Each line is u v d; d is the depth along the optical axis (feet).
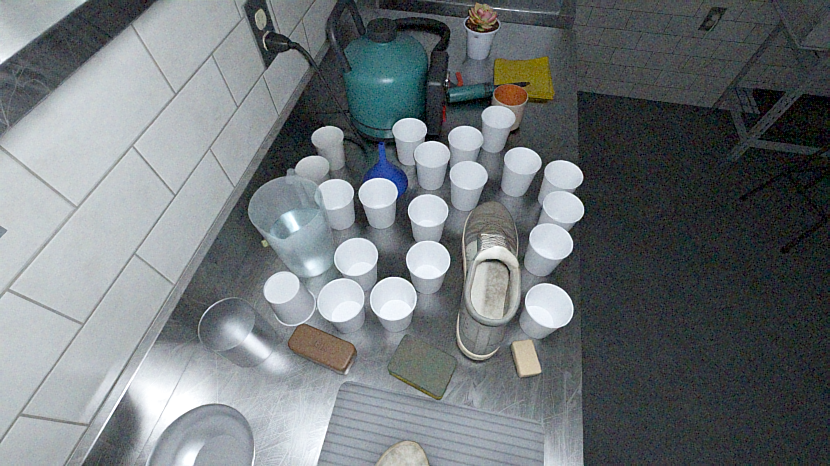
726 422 4.525
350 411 1.890
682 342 5.045
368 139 2.954
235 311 2.007
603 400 4.664
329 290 2.035
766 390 4.716
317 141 2.706
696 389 4.727
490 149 2.844
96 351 1.551
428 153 2.643
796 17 5.287
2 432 1.261
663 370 4.852
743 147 6.522
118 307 1.617
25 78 0.546
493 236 2.170
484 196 2.643
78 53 0.610
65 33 0.587
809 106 6.781
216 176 2.086
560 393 1.946
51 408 1.410
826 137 6.234
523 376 1.959
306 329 1.973
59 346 1.398
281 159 2.626
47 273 1.311
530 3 3.935
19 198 1.190
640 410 4.601
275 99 2.531
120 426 1.663
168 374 1.902
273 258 2.384
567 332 2.118
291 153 2.753
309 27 2.809
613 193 6.418
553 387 1.961
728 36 6.483
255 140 2.388
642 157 6.864
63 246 1.348
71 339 1.438
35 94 0.562
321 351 1.911
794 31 5.312
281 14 2.423
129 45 1.456
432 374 1.896
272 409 1.912
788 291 5.433
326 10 3.031
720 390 4.719
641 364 4.894
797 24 5.409
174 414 1.902
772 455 4.339
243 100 2.199
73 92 1.289
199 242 2.046
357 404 1.907
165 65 1.633
